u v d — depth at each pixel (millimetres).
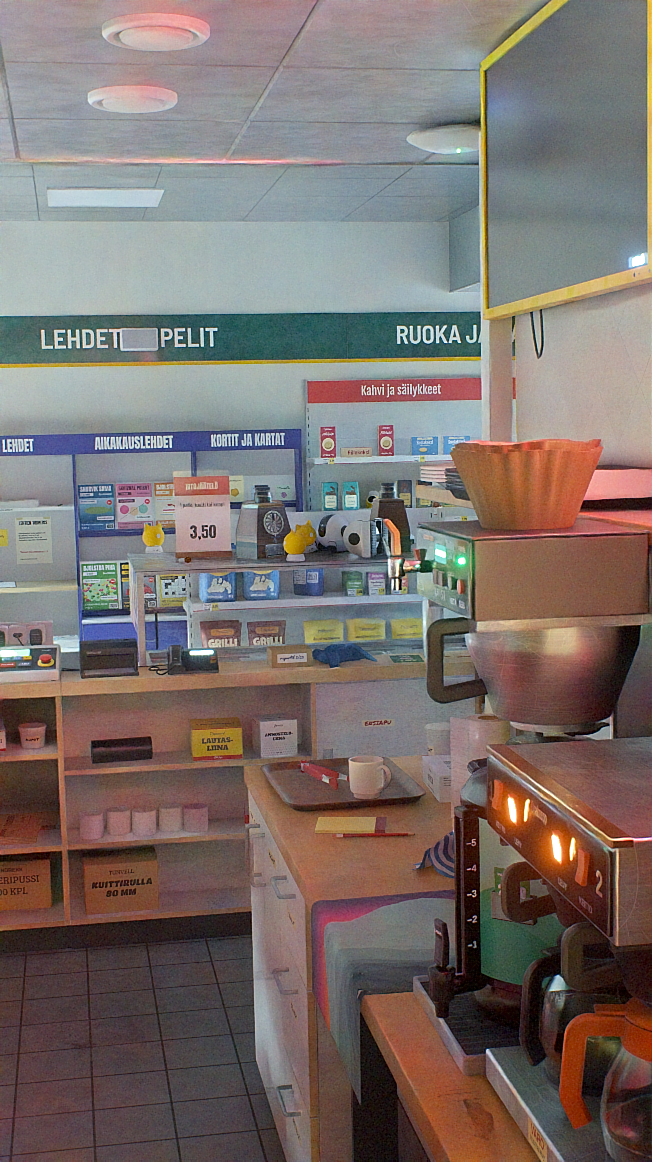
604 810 1593
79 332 8939
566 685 2005
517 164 3034
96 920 5000
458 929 2092
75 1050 4227
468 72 3385
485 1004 2089
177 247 9007
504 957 2049
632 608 1961
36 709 5492
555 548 1934
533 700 2024
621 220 2487
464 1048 2026
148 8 2806
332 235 9160
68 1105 3886
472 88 3551
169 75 3349
